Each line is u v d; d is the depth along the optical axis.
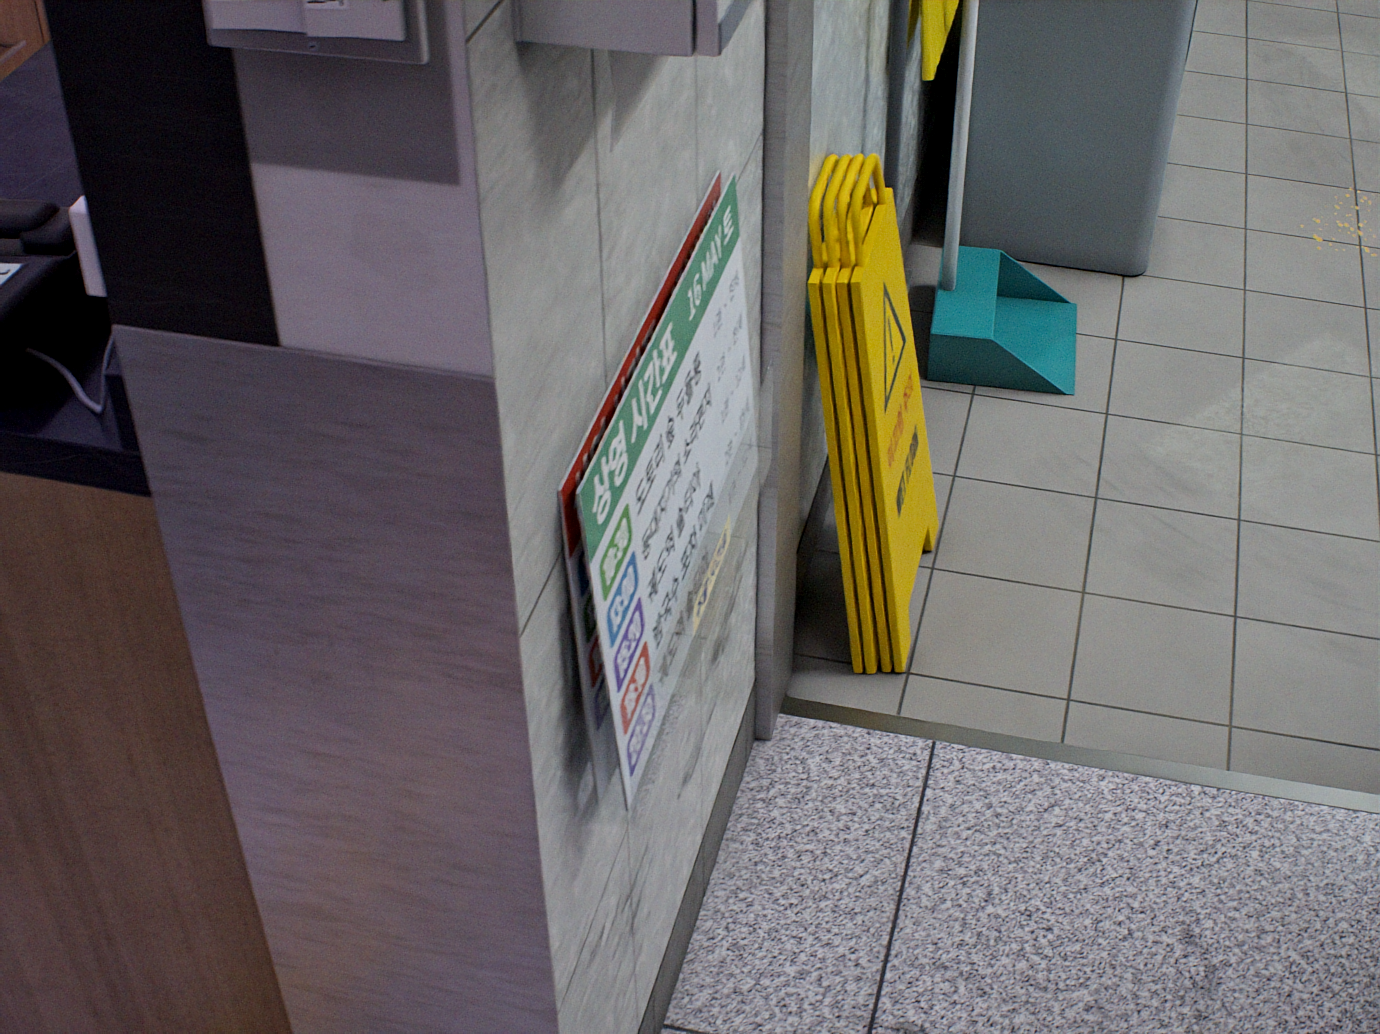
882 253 2.073
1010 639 2.292
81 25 0.936
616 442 1.241
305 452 1.081
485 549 1.092
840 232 1.974
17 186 1.399
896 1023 1.847
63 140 1.457
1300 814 2.055
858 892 1.982
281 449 1.085
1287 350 2.787
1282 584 2.365
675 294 1.353
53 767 1.362
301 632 1.181
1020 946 1.921
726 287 1.502
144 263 1.026
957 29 3.337
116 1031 1.596
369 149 0.941
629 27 0.937
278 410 1.066
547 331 1.101
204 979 1.494
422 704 1.194
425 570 1.116
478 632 1.137
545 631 1.197
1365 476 2.541
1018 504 2.500
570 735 1.302
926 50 2.398
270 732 1.255
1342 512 2.479
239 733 1.265
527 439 1.094
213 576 1.171
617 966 1.585
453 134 0.922
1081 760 2.128
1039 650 2.276
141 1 0.918
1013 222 2.943
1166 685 2.224
